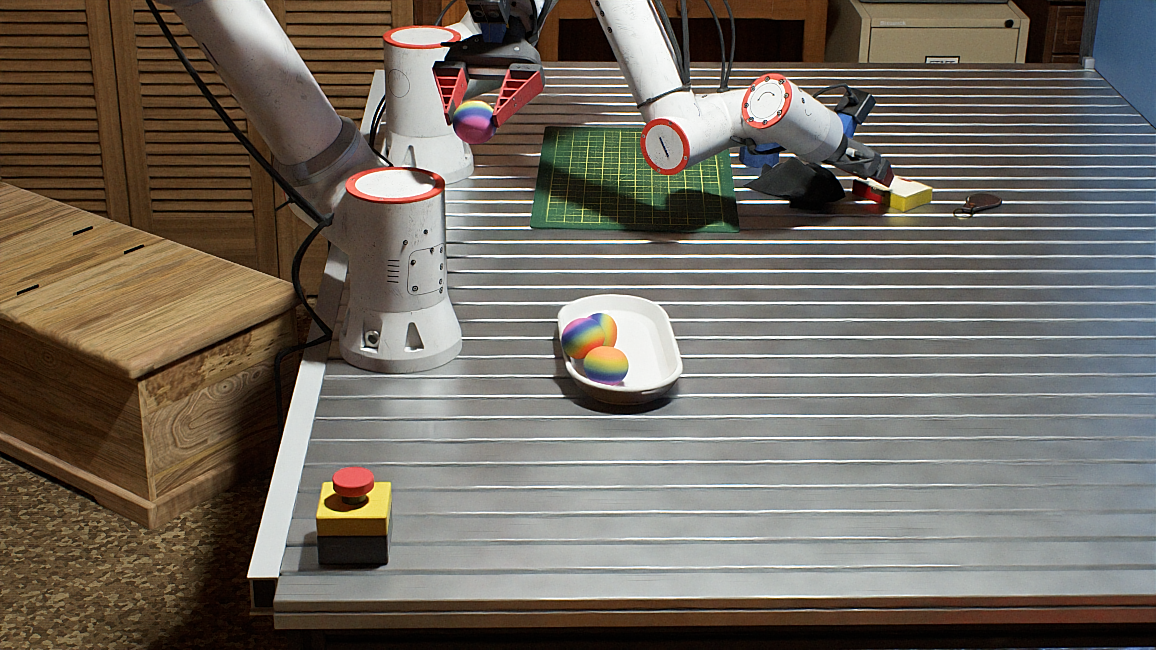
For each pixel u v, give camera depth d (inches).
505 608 65.81
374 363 82.48
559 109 118.93
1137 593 66.59
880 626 67.00
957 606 66.48
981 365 84.18
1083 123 117.75
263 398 138.48
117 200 164.62
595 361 79.62
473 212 101.43
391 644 66.60
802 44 171.06
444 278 83.08
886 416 79.41
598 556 68.42
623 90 122.99
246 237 166.63
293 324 139.04
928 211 102.57
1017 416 79.62
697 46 189.92
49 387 134.53
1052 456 76.16
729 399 80.61
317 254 167.60
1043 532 70.48
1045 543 69.73
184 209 165.35
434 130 104.52
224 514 133.50
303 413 79.06
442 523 70.47
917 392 81.51
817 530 70.38
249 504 134.88
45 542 129.58
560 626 66.04
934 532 70.37
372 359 82.43
